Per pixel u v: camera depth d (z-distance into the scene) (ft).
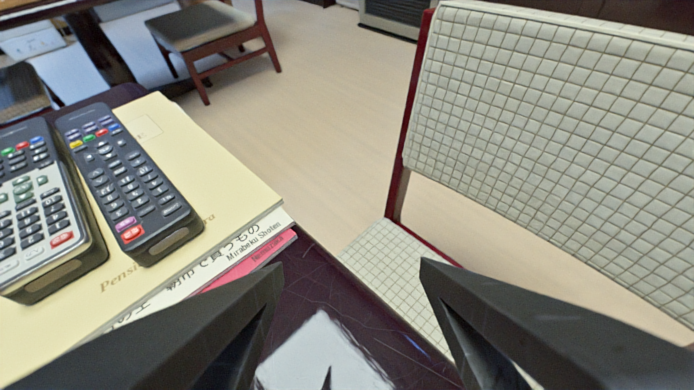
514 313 0.204
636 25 3.579
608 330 0.174
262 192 0.790
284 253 0.730
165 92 4.838
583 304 2.415
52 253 0.599
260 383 0.550
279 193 3.479
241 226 0.721
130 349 0.174
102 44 3.956
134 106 1.141
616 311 2.361
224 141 4.225
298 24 7.039
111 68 4.132
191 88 5.097
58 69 6.348
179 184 0.834
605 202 1.005
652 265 0.983
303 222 3.174
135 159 0.796
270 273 0.333
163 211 0.656
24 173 0.776
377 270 1.621
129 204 0.687
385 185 3.437
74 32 3.786
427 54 1.214
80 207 0.708
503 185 1.247
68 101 5.365
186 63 4.341
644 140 0.866
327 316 0.622
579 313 0.197
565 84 0.943
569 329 0.179
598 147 0.953
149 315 0.220
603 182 0.985
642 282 1.030
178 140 0.973
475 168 1.301
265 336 0.320
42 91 3.466
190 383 0.188
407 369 0.548
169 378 0.169
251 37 4.771
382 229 1.810
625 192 0.953
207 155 0.910
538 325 0.186
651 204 0.917
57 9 2.557
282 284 0.377
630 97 0.850
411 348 0.571
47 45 6.915
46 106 3.476
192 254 0.678
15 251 0.608
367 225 3.087
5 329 0.594
